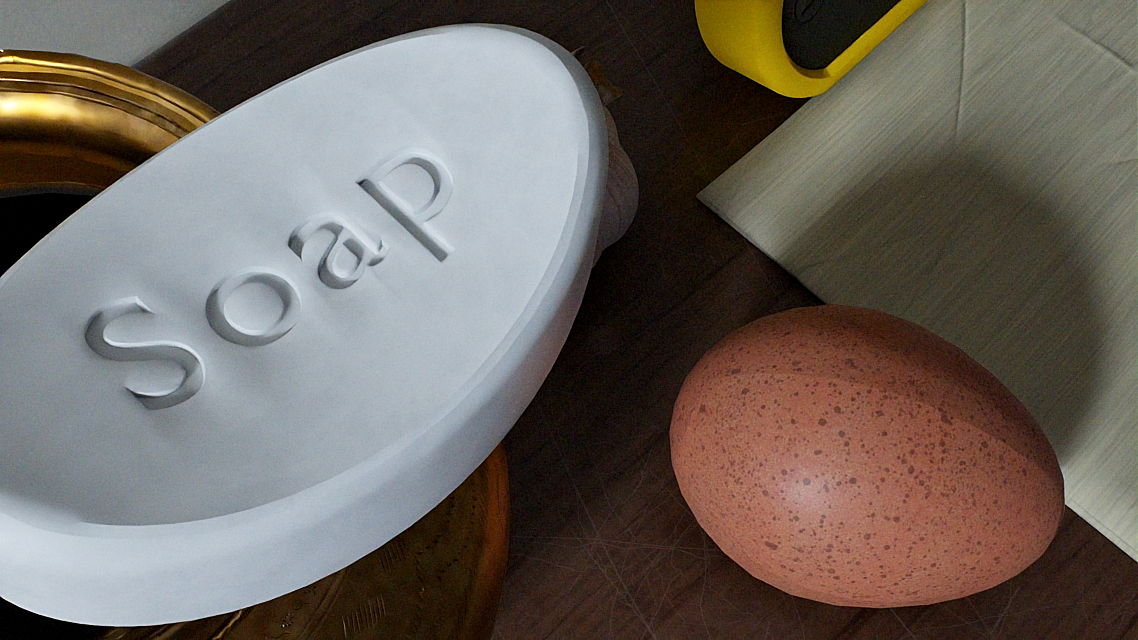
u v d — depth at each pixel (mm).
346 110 192
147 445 166
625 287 357
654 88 383
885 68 384
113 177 239
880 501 278
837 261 358
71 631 308
